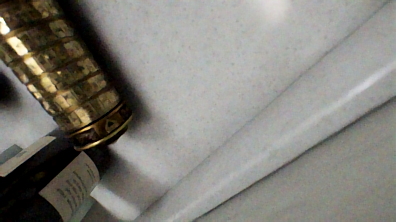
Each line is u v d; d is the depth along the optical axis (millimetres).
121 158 220
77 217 251
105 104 145
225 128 170
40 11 119
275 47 130
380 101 85
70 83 131
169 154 200
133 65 159
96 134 143
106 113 148
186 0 127
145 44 148
